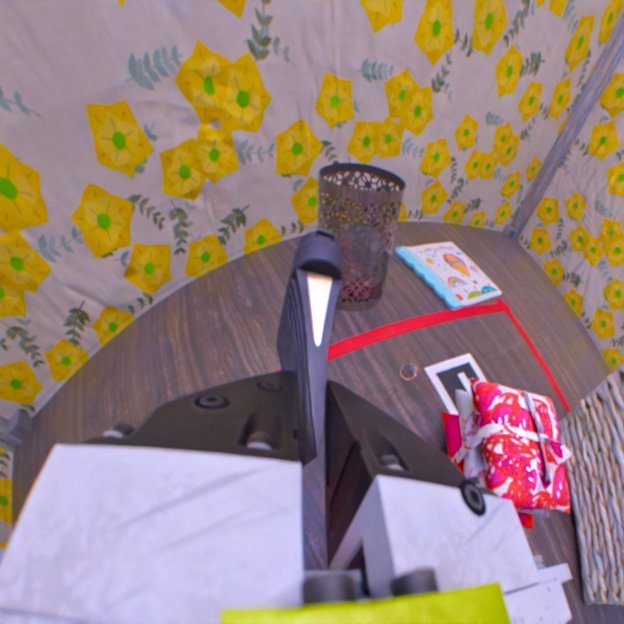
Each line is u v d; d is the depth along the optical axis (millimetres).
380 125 176
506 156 258
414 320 298
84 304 127
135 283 170
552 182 300
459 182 307
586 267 369
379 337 278
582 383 384
